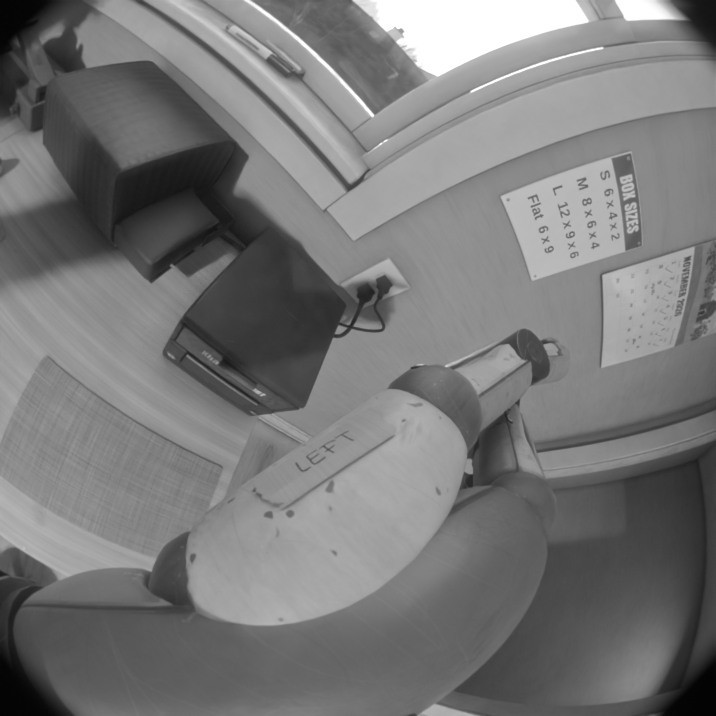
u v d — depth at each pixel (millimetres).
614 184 192
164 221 228
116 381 236
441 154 252
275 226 413
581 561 908
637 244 232
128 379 250
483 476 51
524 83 153
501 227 317
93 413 203
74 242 197
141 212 207
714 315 203
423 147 251
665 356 345
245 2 114
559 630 672
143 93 136
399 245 392
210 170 270
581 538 1008
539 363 64
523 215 288
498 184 270
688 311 242
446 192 303
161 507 236
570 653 499
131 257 215
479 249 357
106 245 239
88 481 174
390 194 314
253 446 1228
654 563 528
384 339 585
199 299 222
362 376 735
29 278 144
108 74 91
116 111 116
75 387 190
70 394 183
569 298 362
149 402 266
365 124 280
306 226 402
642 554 631
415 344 572
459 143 234
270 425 1339
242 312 257
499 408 53
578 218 255
